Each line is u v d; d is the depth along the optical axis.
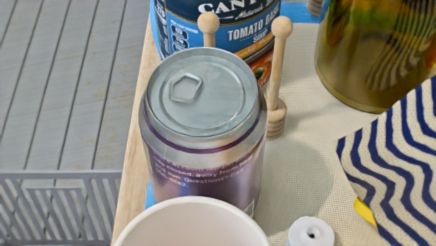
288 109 0.429
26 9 1.729
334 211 0.385
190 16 0.357
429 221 0.330
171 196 0.318
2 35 1.673
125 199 0.390
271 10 0.372
